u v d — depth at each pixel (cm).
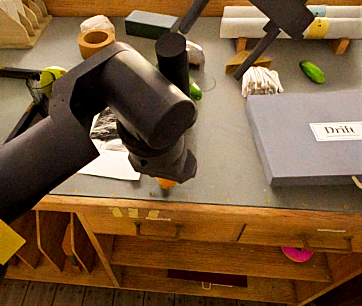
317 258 94.8
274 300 115.2
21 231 114.1
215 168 58.5
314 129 58.5
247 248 97.9
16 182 26.2
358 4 90.0
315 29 77.9
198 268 94.5
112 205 54.5
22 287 134.6
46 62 84.9
